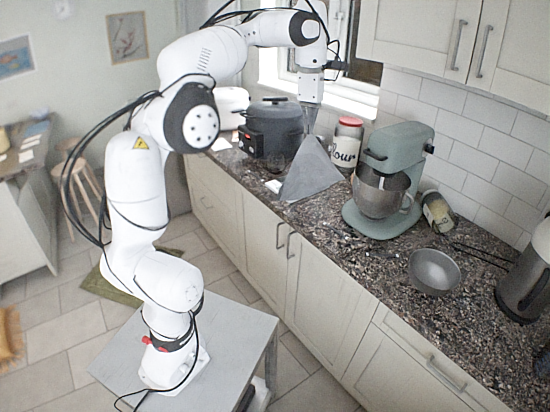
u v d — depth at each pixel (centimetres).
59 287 175.4
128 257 51.4
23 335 139.0
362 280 81.6
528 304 56.3
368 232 93.4
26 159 147.0
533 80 48.4
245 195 136.7
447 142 102.0
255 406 113.2
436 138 105.5
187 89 42.0
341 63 78.2
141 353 73.8
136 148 42.0
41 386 115.9
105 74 263.4
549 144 69.4
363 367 102.0
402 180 96.2
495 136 84.9
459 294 74.4
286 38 60.8
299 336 142.0
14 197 142.9
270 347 93.1
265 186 120.4
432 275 80.5
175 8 267.5
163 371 63.7
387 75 112.8
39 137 179.9
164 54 42.4
